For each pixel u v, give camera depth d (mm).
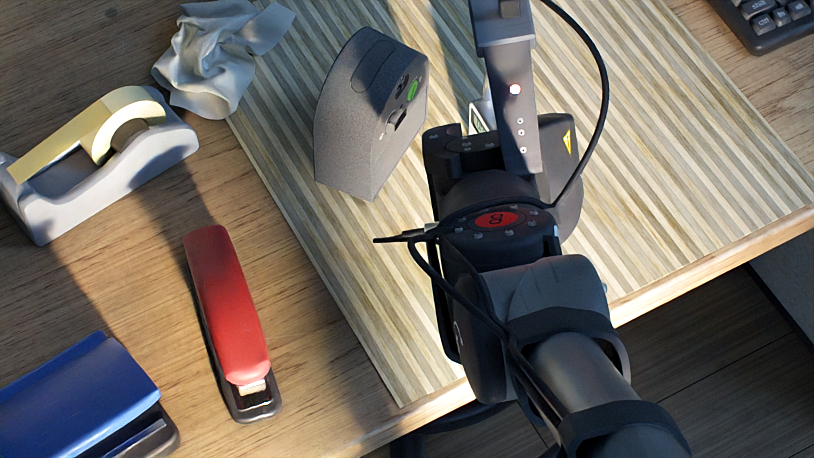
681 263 1148
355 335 1120
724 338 1961
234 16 1248
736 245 1158
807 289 1864
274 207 1185
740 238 1162
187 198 1191
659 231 1165
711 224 1168
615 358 745
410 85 1144
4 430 1014
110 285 1148
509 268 772
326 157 1157
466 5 1296
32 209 1128
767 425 1891
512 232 810
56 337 1123
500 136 931
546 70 1255
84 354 1066
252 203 1187
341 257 1156
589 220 1171
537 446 1881
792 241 1848
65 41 1283
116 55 1273
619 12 1289
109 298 1141
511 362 694
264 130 1225
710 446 1877
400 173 1199
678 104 1233
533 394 659
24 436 1005
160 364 1109
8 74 1264
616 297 1133
